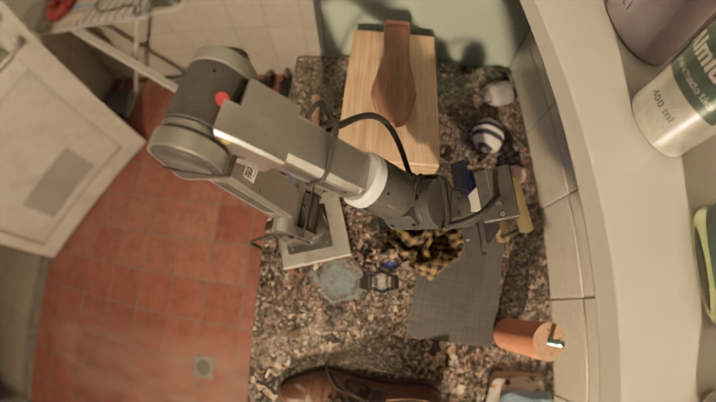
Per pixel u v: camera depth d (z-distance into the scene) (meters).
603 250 0.160
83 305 1.259
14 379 0.987
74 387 1.057
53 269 1.318
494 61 0.815
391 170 0.300
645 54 0.214
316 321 0.538
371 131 0.563
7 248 1.324
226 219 1.518
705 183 0.173
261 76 1.914
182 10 1.407
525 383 0.468
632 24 0.214
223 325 1.299
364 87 0.605
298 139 0.243
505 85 0.713
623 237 0.156
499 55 0.791
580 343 0.443
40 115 1.001
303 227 0.451
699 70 0.131
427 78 0.621
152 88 1.870
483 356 0.514
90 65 1.630
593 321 0.423
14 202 1.007
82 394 1.050
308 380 0.464
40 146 1.058
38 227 1.187
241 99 0.219
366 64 0.631
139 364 1.172
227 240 1.473
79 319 1.224
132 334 1.233
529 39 0.707
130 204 1.523
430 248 0.597
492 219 0.351
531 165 0.686
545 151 0.640
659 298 0.139
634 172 0.175
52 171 1.170
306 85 0.762
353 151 0.285
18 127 0.916
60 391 1.029
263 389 0.479
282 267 0.578
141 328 1.251
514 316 0.545
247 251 1.455
